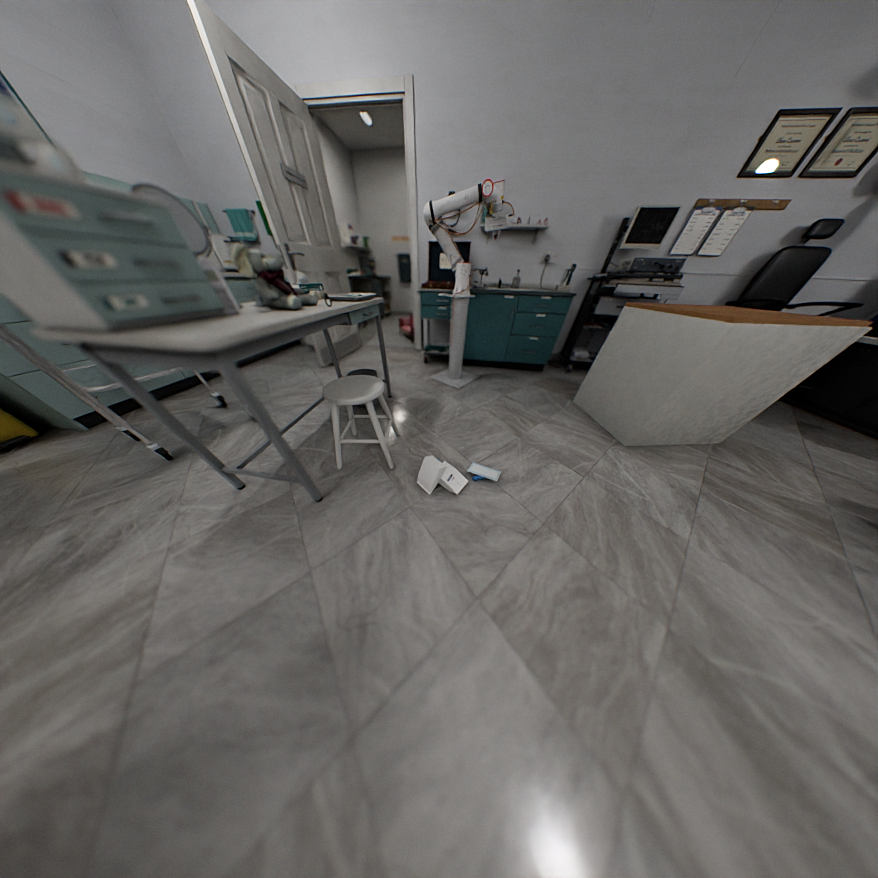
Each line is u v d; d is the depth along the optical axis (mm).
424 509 942
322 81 1565
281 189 1550
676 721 495
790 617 657
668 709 509
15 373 1073
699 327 953
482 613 653
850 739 477
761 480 1130
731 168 1570
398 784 424
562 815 403
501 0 1286
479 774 436
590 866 367
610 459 1236
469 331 2154
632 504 988
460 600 678
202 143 1873
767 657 584
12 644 563
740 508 983
